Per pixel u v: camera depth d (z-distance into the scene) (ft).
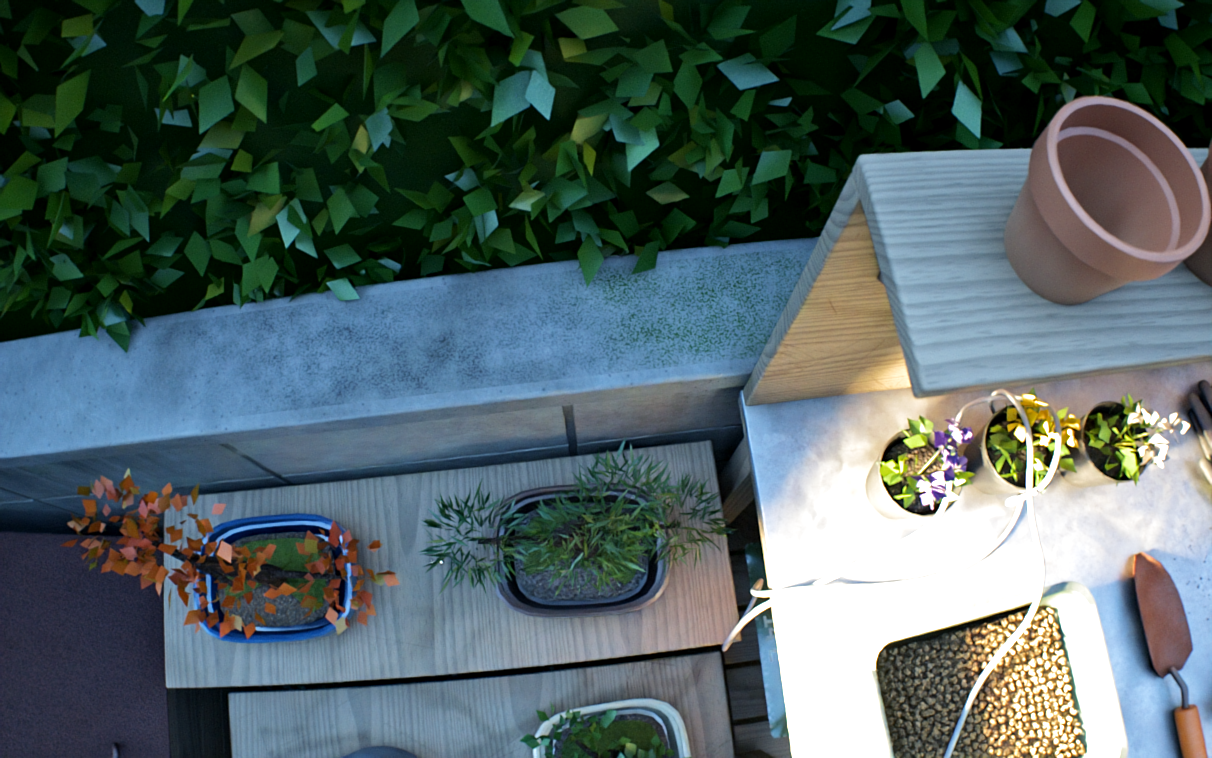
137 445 2.635
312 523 3.167
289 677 3.096
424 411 2.637
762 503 2.707
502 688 3.665
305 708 3.640
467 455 3.409
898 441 2.573
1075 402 2.792
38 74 1.735
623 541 2.204
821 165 2.390
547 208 2.399
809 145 2.478
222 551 2.218
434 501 3.322
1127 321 1.352
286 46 1.771
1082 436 2.486
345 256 2.537
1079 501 2.671
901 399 2.812
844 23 1.834
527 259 2.818
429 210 2.506
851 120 2.382
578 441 3.355
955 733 2.264
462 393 2.629
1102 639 2.204
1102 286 1.233
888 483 2.479
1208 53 1.837
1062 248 1.201
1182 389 2.797
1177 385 2.803
